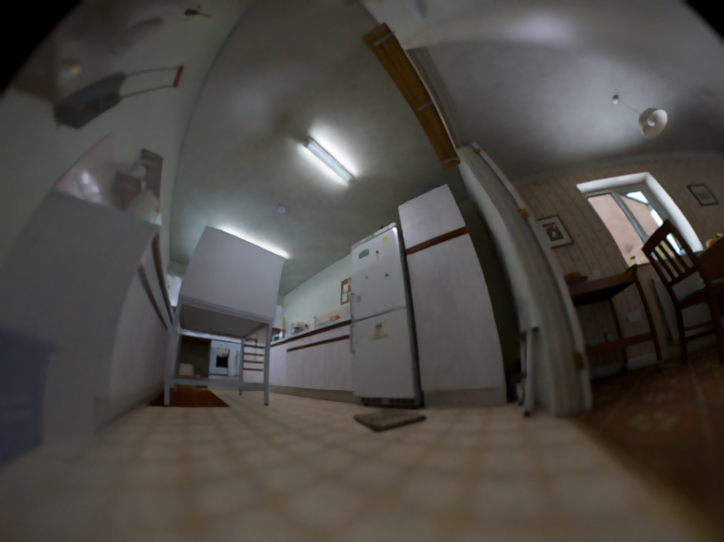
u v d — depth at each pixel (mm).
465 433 641
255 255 1570
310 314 3371
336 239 2632
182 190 1132
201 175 1089
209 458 350
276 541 149
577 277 902
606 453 202
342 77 635
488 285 1656
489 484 283
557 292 615
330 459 493
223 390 2366
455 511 226
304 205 1917
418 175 1631
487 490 265
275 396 2195
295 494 289
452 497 270
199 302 1085
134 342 439
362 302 1695
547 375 628
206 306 1140
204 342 2559
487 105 785
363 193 1859
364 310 1661
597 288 758
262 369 3020
